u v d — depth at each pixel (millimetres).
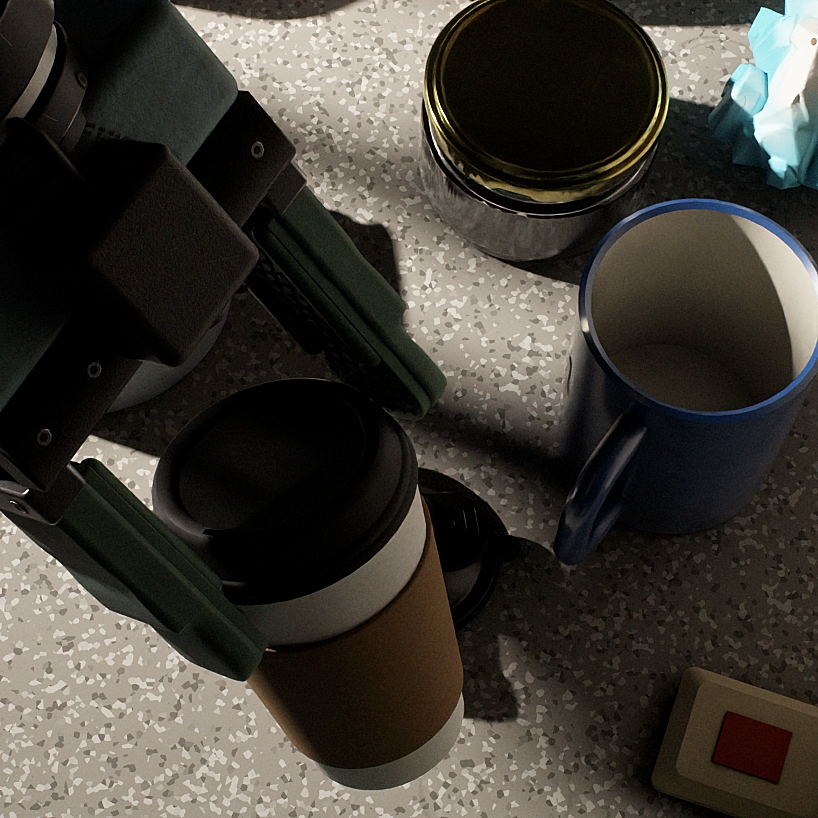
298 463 553
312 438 558
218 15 887
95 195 462
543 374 825
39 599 781
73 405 482
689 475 750
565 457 799
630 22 824
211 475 557
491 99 807
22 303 469
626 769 763
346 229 848
